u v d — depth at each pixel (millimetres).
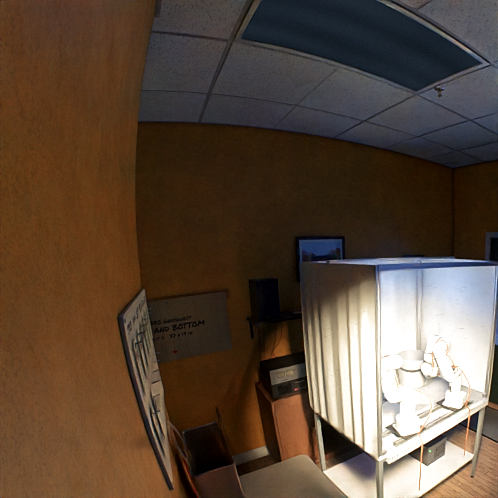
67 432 164
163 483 522
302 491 1283
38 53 89
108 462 241
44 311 160
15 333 113
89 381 248
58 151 172
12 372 104
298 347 2821
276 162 2308
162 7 646
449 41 1122
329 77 1479
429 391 2396
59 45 114
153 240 1851
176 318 2053
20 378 112
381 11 916
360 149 2775
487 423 3349
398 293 2525
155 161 1712
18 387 108
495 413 3556
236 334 2421
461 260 2245
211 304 2213
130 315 557
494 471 2555
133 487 301
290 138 2323
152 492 395
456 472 2582
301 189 2509
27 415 112
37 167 135
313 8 869
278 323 2648
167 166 1779
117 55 318
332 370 1803
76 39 141
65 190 204
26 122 104
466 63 1310
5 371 97
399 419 1795
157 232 1857
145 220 1779
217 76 1284
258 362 2593
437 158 3256
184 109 1566
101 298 355
